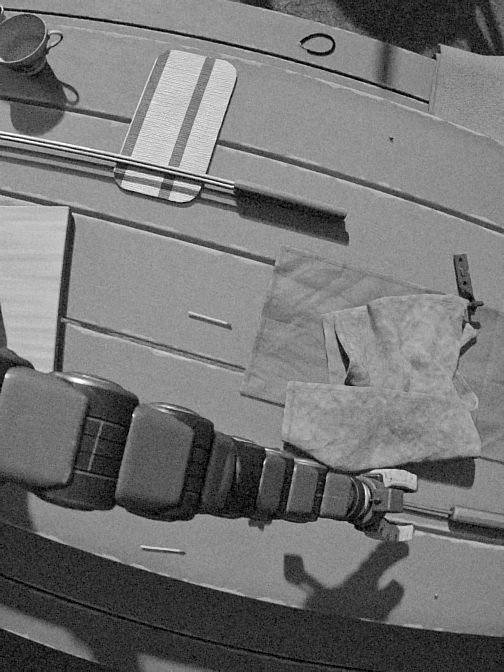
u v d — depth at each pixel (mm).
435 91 1056
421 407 672
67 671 1354
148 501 270
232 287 725
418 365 691
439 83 1054
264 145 746
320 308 721
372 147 750
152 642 960
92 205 733
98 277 723
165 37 1085
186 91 747
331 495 488
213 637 963
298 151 746
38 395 241
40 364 688
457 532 698
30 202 733
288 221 736
